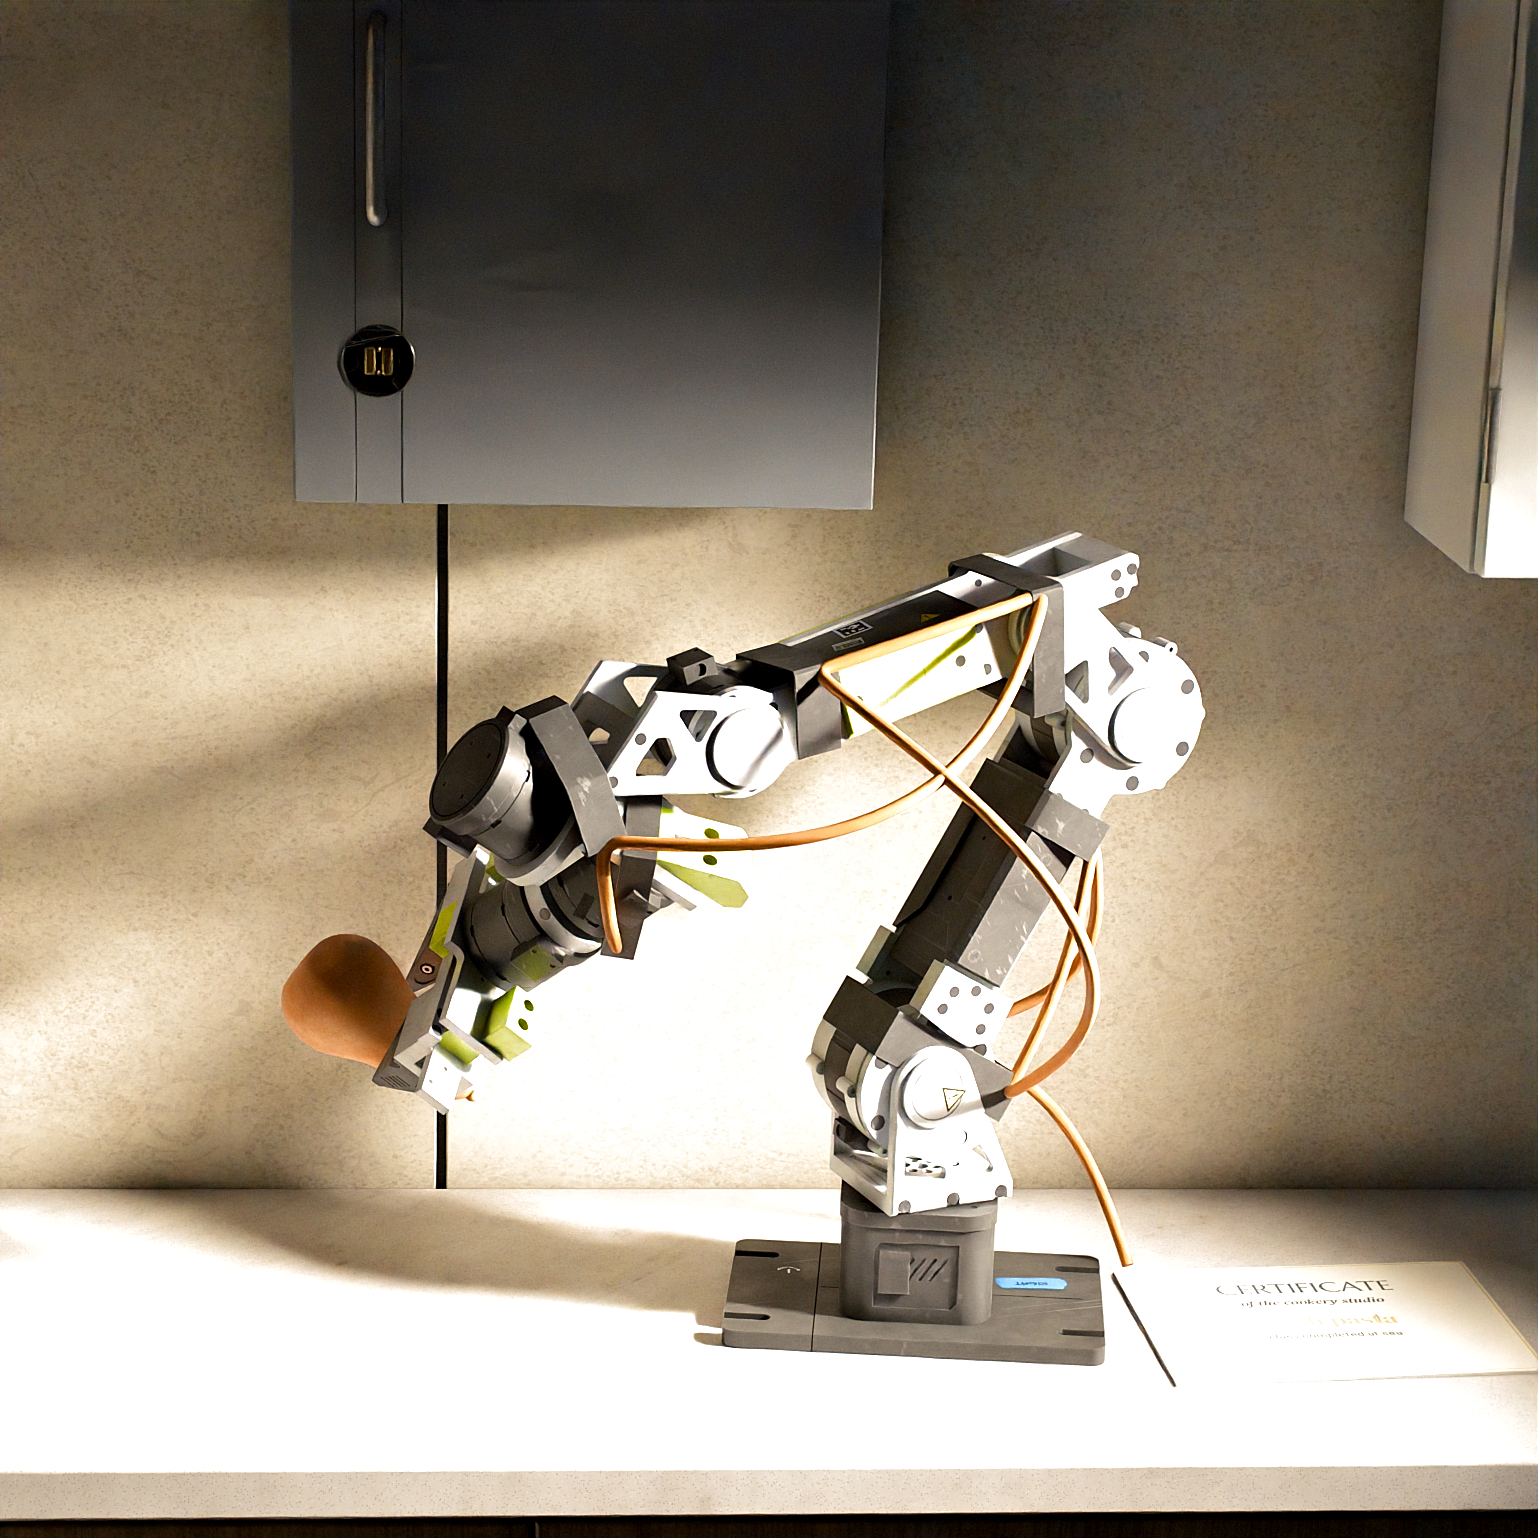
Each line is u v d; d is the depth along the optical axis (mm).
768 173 1865
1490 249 1863
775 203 1870
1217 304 2006
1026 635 1806
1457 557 1923
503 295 1874
